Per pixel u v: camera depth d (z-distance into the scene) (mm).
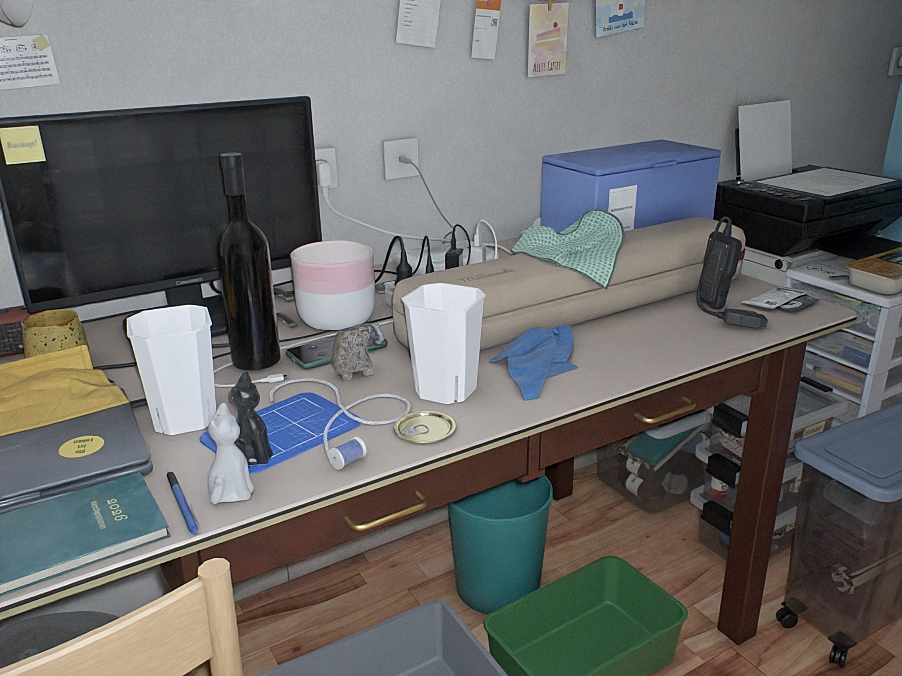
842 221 1986
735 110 2149
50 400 1072
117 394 1088
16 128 1134
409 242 1744
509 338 1277
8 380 1145
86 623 1417
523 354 1247
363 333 1158
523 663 1473
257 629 1725
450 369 1076
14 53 1250
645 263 1393
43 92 1288
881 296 1814
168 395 1009
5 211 1163
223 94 1435
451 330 1049
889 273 1815
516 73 1745
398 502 1011
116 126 1200
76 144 1180
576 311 1337
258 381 1167
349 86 1554
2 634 1402
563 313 1322
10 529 834
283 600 1806
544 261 1353
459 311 1037
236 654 699
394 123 1631
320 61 1508
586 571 1716
